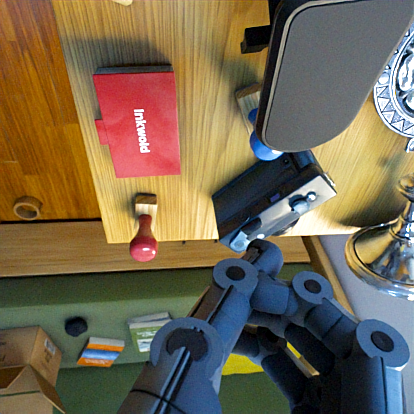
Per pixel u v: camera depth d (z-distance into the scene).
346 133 0.315
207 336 0.100
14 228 1.310
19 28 0.877
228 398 1.438
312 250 1.346
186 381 0.085
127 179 0.327
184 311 1.178
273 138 0.208
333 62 0.157
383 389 0.093
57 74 0.969
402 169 0.354
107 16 0.227
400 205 0.395
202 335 0.099
